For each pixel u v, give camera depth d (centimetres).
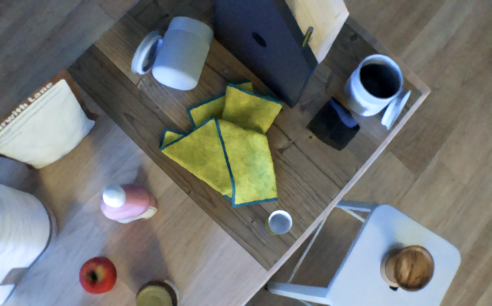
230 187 86.7
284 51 74.8
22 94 181.1
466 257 176.7
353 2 194.3
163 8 95.3
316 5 72.0
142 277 85.8
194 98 92.1
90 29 187.2
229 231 87.8
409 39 192.5
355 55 95.2
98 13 188.7
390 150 183.2
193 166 88.4
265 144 88.8
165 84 90.3
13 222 65.4
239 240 87.6
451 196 181.0
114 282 82.2
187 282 86.1
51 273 85.1
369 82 93.3
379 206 113.4
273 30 71.9
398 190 180.5
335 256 175.0
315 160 90.9
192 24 85.8
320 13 73.0
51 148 79.1
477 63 192.3
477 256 176.9
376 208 113.3
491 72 192.0
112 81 92.0
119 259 86.2
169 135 90.3
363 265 110.6
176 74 84.4
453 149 184.5
